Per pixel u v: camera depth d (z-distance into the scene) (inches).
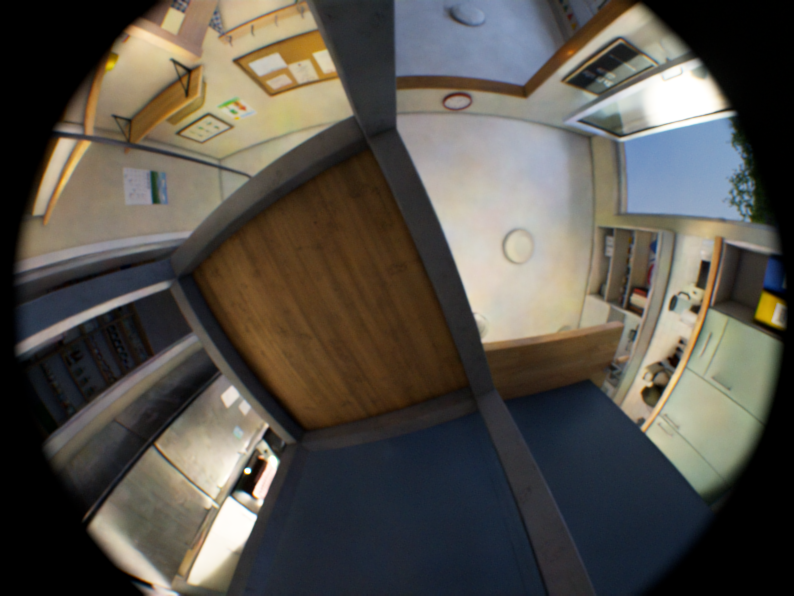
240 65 22.48
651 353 46.56
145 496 13.14
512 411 20.32
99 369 43.06
